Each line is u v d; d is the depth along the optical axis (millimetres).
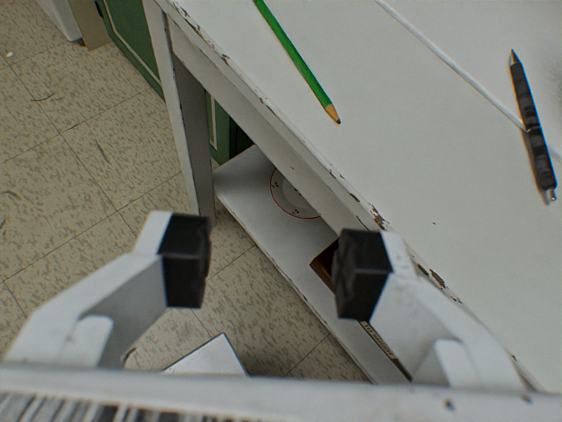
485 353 67
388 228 251
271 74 289
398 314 83
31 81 1130
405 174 269
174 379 50
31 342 59
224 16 306
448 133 290
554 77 324
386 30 326
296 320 960
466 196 269
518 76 306
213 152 1032
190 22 300
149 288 79
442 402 52
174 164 1087
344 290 91
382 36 323
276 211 835
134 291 75
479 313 236
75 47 1202
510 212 269
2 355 840
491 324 234
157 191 1047
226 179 849
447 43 322
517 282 248
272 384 51
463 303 237
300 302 980
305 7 324
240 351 913
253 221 818
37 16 1231
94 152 1067
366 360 736
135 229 996
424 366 71
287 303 974
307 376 911
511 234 262
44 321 62
